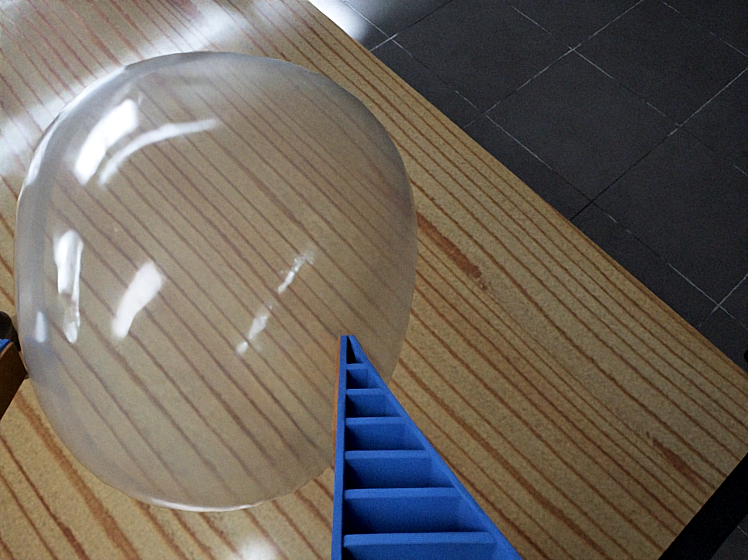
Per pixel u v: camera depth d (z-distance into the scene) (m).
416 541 0.107
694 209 1.636
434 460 0.125
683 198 1.652
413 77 1.837
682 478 0.514
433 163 0.661
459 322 0.576
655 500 0.506
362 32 1.921
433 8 1.978
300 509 0.498
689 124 1.773
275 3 0.773
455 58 1.877
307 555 0.482
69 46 0.732
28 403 0.533
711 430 0.533
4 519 0.490
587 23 1.960
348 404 0.146
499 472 0.514
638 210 1.631
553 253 0.612
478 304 0.585
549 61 1.878
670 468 0.518
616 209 1.631
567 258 0.610
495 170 0.658
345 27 1.930
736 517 0.503
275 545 0.485
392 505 0.118
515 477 0.512
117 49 0.731
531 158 1.705
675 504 0.504
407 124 0.685
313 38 0.745
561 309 0.584
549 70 1.860
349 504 0.117
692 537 0.496
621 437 0.529
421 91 1.812
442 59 1.874
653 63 1.883
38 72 0.712
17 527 0.487
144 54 0.728
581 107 1.795
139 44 0.736
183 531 0.488
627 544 0.490
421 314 0.579
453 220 0.628
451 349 0.564
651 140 1.743
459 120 1.763
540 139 1.737
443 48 1.896
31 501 0.496
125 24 0.751
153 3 0.769
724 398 0.547
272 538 0.487
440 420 0.533
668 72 1.867
